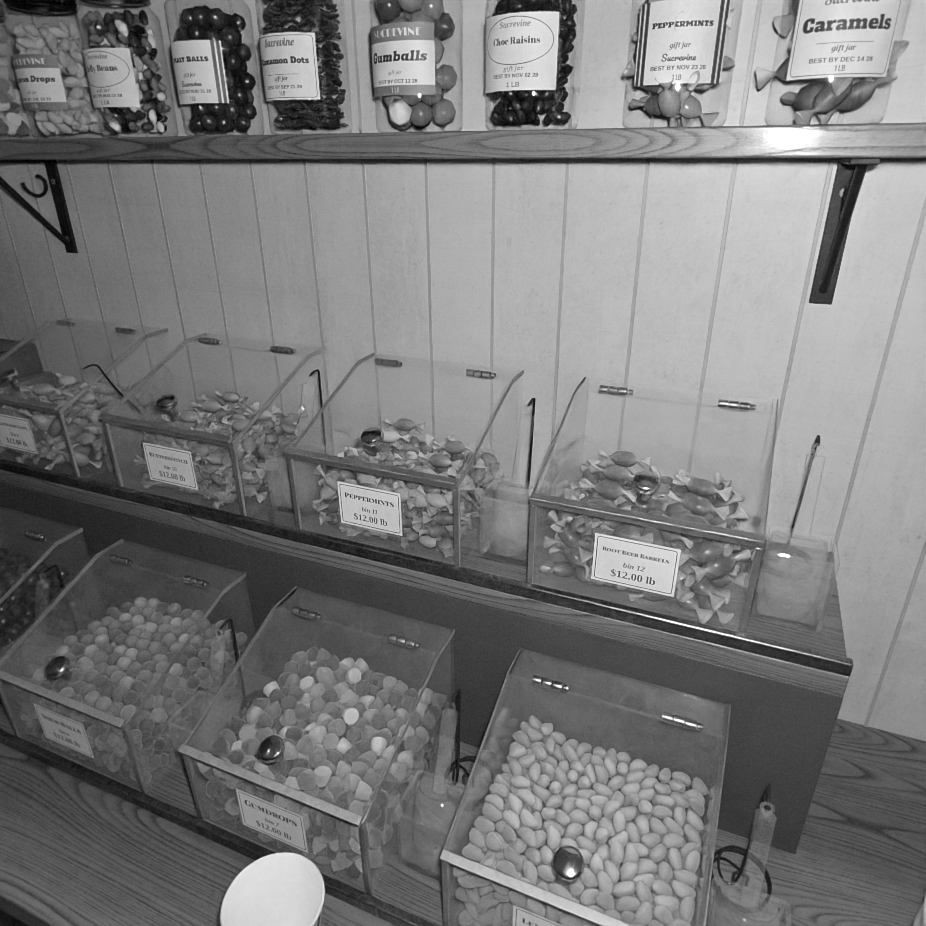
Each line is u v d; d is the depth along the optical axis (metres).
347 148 0.631
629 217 0.678
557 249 0.719
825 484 0.706
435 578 0.695
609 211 0.684
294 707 0.716
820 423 0.684
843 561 0.730
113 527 0.882
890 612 0.732
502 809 0.613
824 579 0.683
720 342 0.691
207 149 0.691
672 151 0.526
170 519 0.829
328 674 0.752
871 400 0.656
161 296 0.967
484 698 0.736
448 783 0.728
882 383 0.647
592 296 0.724
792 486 0.720
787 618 0.627
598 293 0.720
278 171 0.814
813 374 0.668
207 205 0.873
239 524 0.780
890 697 0.770
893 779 0.729
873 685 0.772
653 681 0.637
